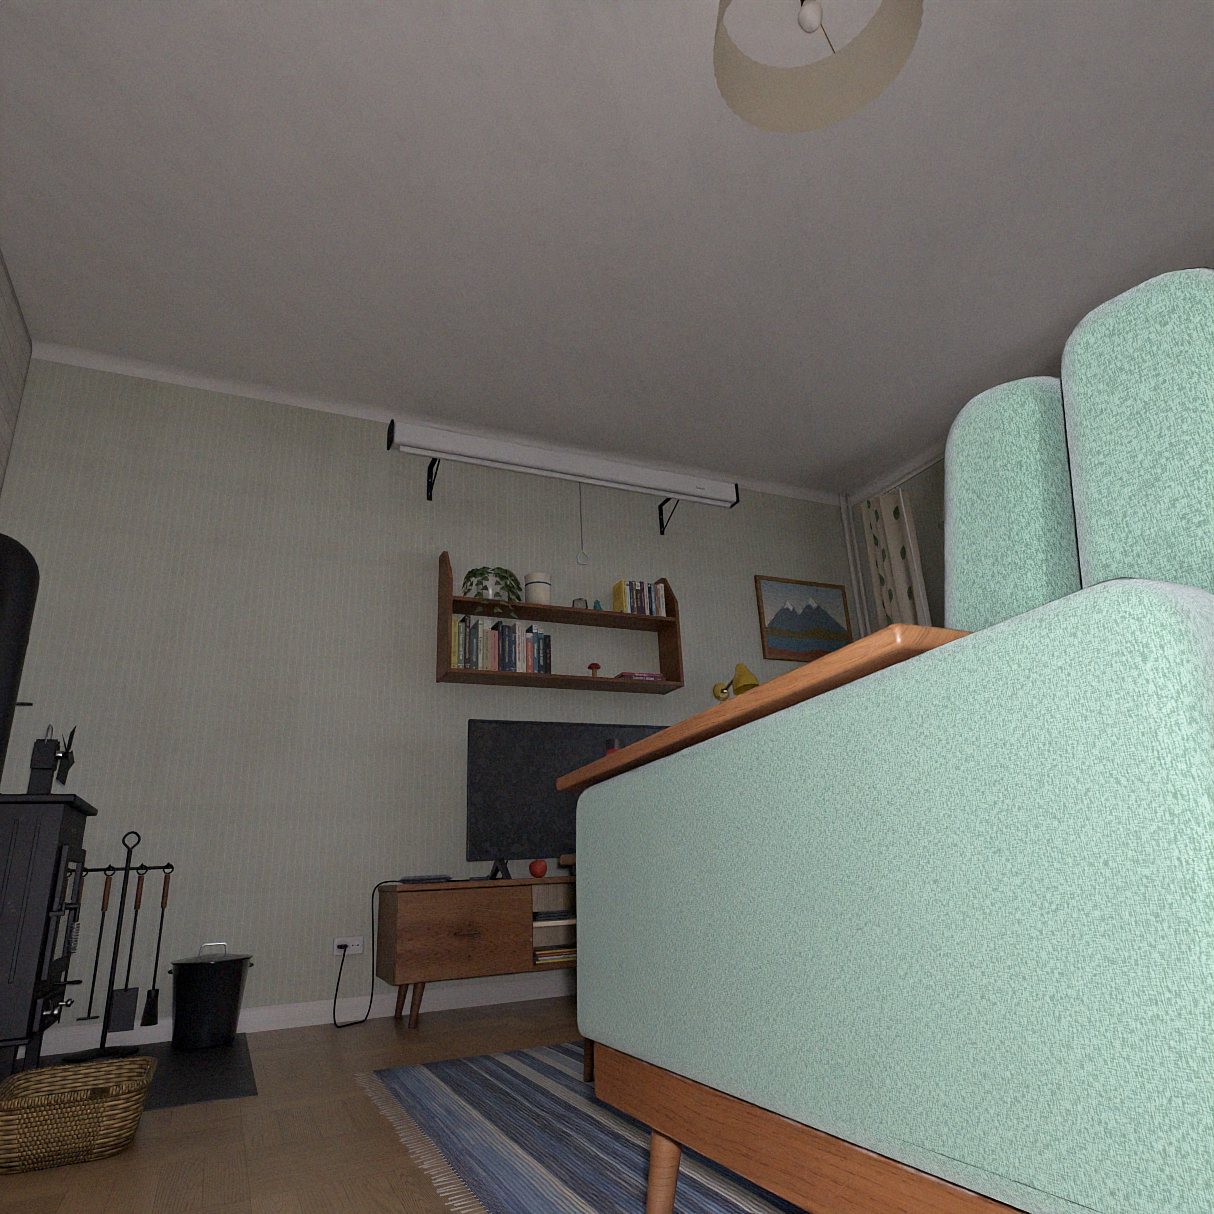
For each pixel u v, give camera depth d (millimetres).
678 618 3756
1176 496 470
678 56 2116
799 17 1887
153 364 3239
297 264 2759
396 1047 2346
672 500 4206
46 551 2904
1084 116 2347
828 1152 583
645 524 4083
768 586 4279
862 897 549
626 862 873
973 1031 460
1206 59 2194
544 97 2210
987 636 482
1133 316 504
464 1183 1267
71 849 2161
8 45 2008
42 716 2743
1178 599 400
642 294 2984
